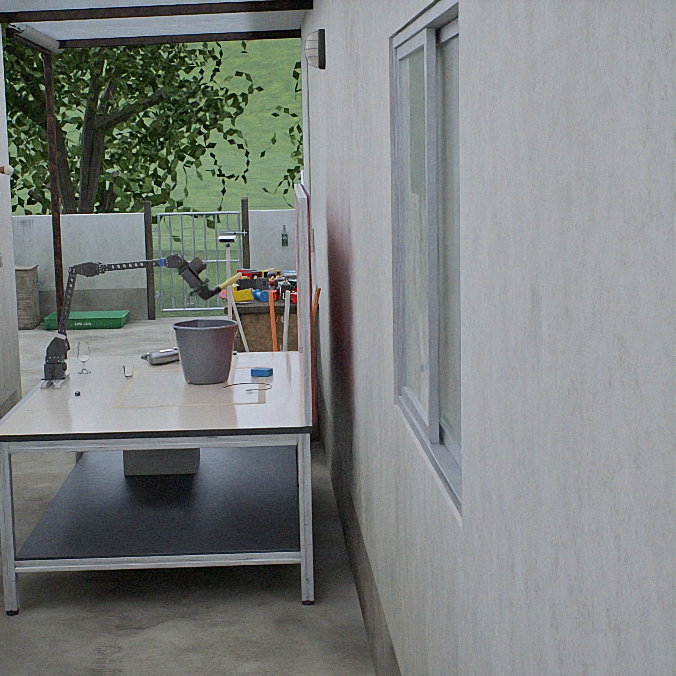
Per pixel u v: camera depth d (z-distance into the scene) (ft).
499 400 6.585
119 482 20.484
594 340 4.680
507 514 6.458
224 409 17.833
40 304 45.773
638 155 4.078
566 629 5.252
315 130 25.428
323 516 21.117
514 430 6.216
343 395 19.121
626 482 4.320
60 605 17.217
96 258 45.670
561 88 5.070
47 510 18.964
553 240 5.282
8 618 16.774
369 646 15.564
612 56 4.340
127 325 44.748
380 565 13.740
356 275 15.916
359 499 16.505
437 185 9.980
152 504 19.172
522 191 5.868
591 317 4.713
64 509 18.999
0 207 25.564
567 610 5.225
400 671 11.963
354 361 16.679
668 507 3.879
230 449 22.581
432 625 9.534
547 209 5.374
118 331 43.302
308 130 27.225
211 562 16.883
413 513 10.546
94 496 19.682
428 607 9.741
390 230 11.712
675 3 3.681
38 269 45.596
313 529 20.409
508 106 6.133
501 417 6.544
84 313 45.634
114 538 17.525
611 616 4.558
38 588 17.906
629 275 4.215
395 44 11.162
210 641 15.850
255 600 17.256
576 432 4.989
